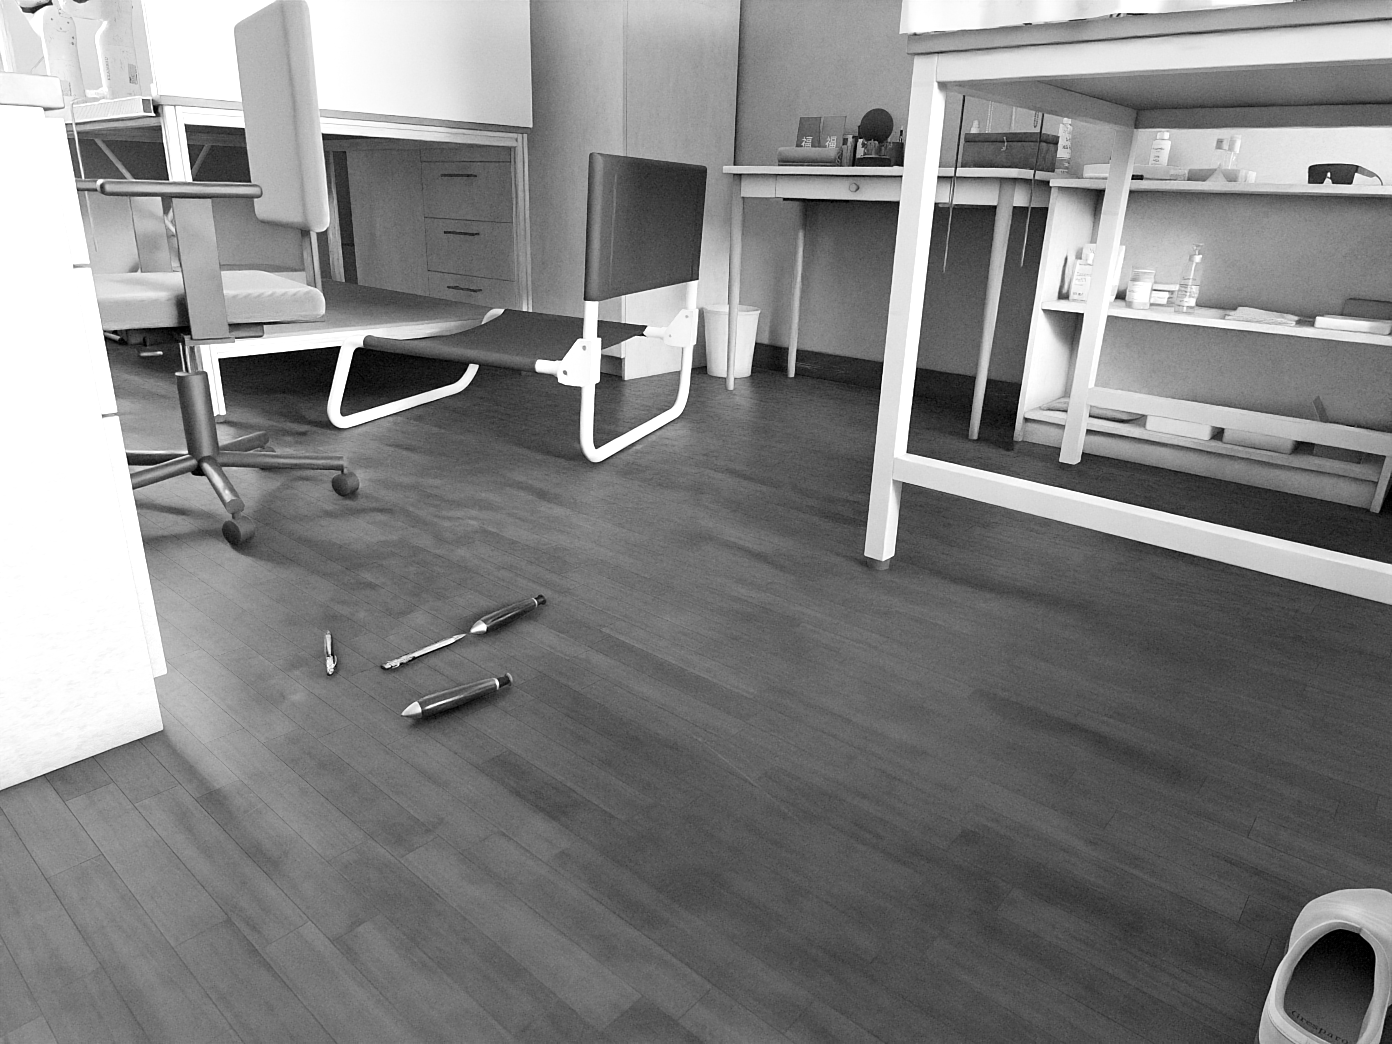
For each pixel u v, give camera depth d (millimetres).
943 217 2989
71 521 986
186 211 1487
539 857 928
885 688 1273
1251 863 950
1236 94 1718
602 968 797
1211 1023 760
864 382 3323
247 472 2124
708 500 2034
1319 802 1052
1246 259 2427
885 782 1066
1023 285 2871
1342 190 1995
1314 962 809
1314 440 1970
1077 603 1566
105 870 888
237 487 2018
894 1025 750
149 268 1934
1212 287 2495
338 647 1335
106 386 985
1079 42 1245
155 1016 734
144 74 3404
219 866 899
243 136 3667
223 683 1229
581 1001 763
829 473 2264
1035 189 2531
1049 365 2669
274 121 1719
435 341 2533
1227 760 1129
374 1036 725
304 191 1663
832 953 821
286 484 2049
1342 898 834
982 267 2944
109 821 956
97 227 3843
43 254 907
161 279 1774
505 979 782
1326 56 1068
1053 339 2641
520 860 923
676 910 865
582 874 907
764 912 866
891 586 1611
